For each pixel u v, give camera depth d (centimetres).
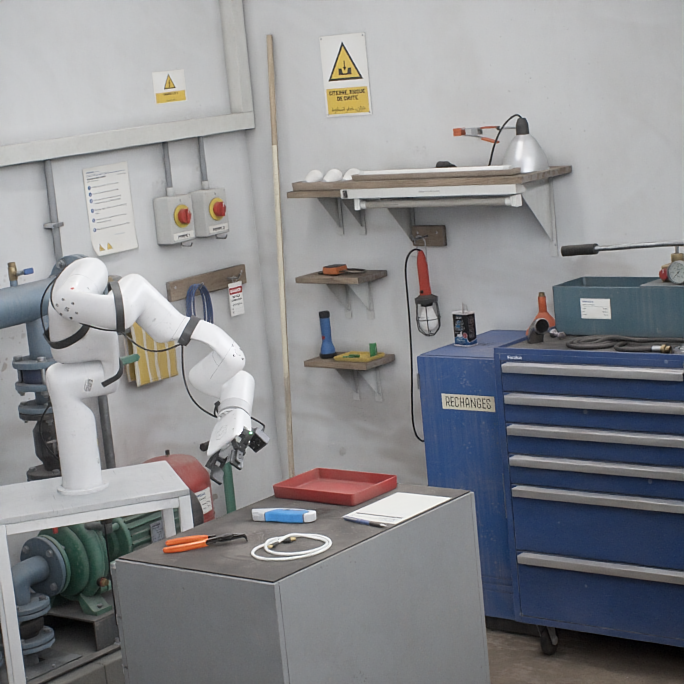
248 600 343.5
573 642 540.4
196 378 398.4
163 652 362.0
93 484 416.7
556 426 504.7
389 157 598.1
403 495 392.8
